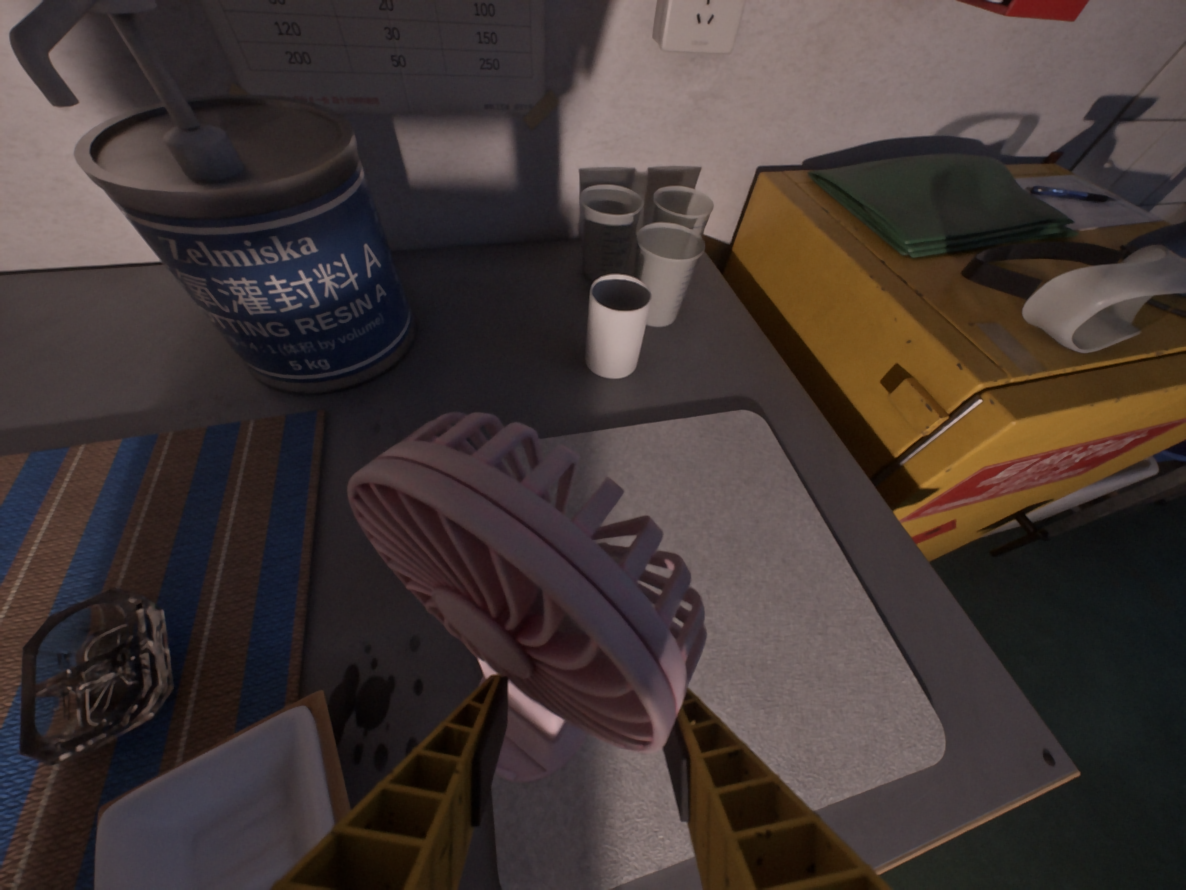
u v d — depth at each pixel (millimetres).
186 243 287
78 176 431
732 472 399
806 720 286
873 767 274
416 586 121
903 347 437
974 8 527
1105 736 1016
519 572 77
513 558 70
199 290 323
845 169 585
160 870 198
